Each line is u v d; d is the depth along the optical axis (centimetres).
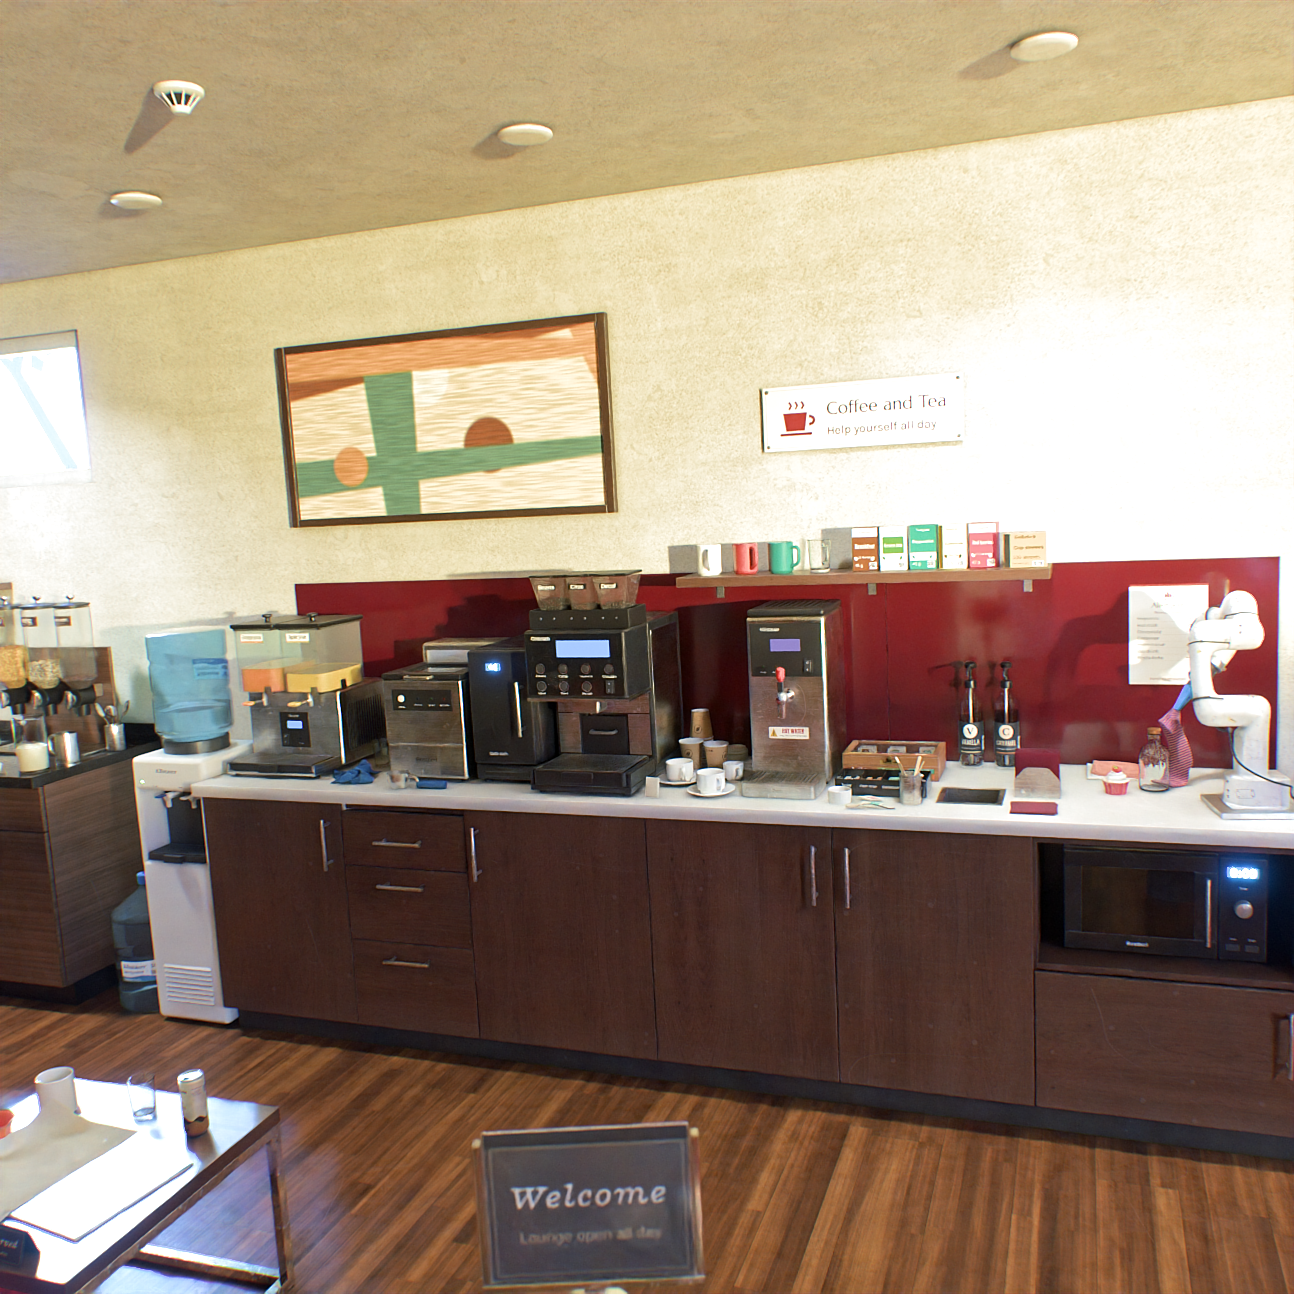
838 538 380.3
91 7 225.9
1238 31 271.1
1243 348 334.0
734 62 273.7
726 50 265.9
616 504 402.7
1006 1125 331.5
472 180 362.8
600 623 355.8
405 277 419.4
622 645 349.1
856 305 368.3
